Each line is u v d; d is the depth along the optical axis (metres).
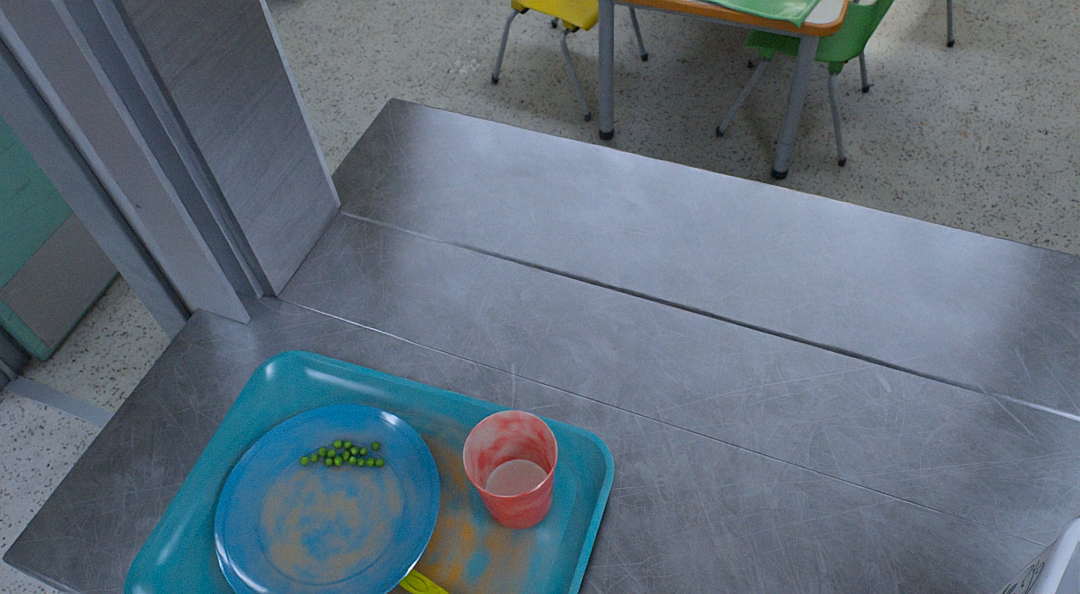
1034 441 0.709
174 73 0.645
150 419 0.777
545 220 0.899
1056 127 2.218
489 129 0.994
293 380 0.786
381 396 0.767
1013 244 0.839
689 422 0.740
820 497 0.691
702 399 0.754
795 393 0.751
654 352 0.787
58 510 0.726
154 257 0.907
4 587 1.628
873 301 0.807
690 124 2.314
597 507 0.677
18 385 1.916
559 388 0.770
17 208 1.773
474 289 0.847
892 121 2.271
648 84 2.430
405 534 0.686
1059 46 2.419
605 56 2.072
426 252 0.881
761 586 0.650
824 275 0.830
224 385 0.795
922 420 0.727
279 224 0.827
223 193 0.736
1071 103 2.271
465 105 2.423
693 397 0.755
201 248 0.744
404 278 0.862
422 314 0.832
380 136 0.998
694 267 0.847
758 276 0.835
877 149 2.210
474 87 2.471
